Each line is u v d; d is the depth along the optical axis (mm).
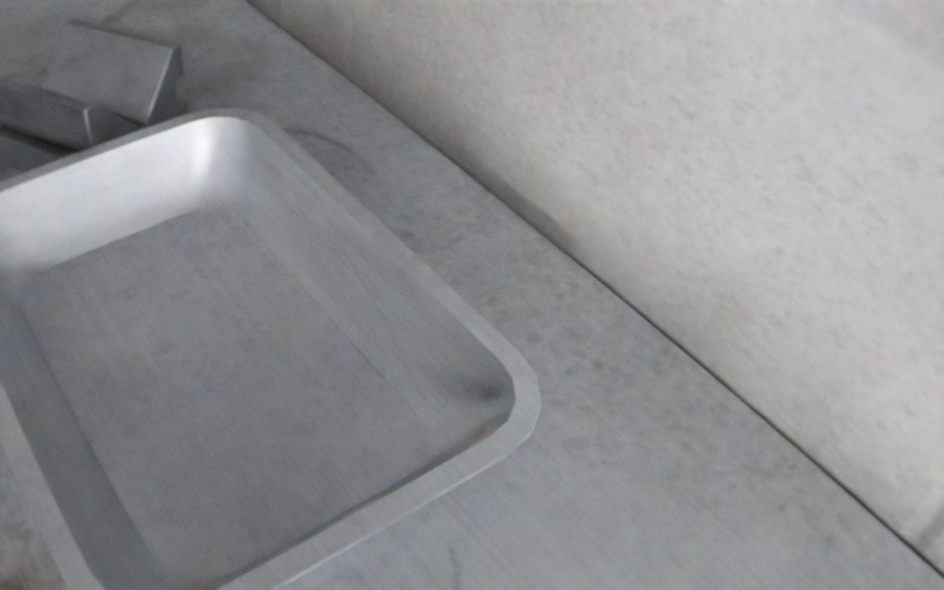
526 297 317
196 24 457
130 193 324
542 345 301
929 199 204
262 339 292
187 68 421
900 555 246
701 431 278
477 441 242
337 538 208
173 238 325
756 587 237
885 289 226
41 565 225
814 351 257
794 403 272
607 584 236
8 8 470
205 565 230
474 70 339
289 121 390
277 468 255
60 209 309
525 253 335
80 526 209
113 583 199
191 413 267
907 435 238
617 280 321
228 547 235
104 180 317
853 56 205
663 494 259
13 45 436
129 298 301
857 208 224
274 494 249
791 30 217
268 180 328
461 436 257
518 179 346
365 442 265
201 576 227
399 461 261
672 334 308
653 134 276
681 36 249
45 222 307
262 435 263
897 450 243
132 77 349
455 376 266
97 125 318
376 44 390
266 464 256
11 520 234
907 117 199
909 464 241
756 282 266
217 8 472
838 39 206
